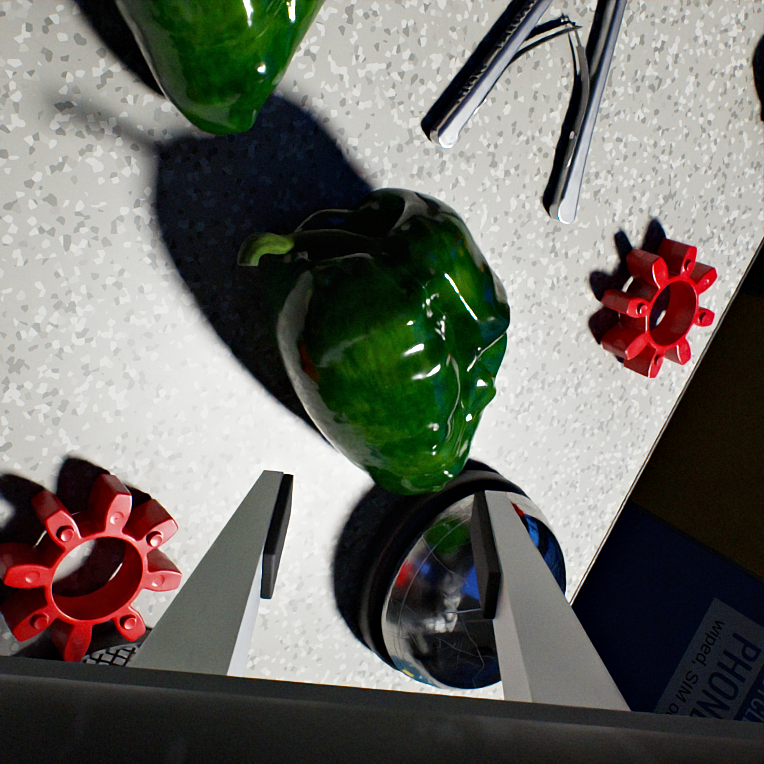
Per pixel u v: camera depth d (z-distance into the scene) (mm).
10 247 272
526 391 401
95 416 302
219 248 306
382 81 319
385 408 291
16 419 289
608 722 98
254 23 242
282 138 306
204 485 331
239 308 317
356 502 370
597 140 378
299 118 307
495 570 166
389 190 297
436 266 275
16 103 261
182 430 320
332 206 324
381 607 376
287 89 302
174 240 297
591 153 379
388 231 278
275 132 304
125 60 273
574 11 352
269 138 304
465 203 353
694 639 1625
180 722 66
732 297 456
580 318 404
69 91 267
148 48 250
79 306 288
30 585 291
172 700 70
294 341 283
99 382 299
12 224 270
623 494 458
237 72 252
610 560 1781
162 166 288
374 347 276
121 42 271
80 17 263
